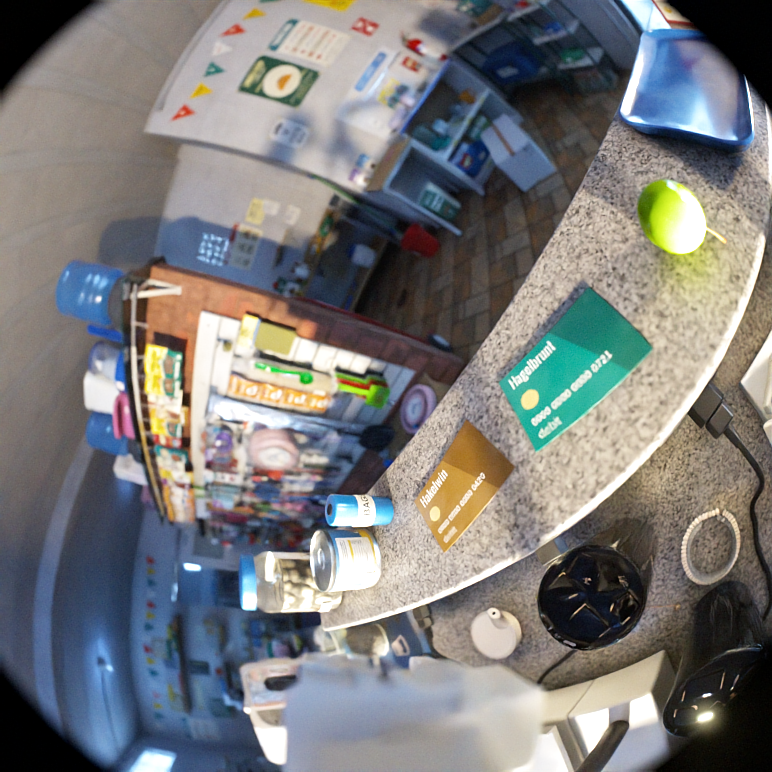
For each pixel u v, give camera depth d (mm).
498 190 1680
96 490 1899
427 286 2321
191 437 1479
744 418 87
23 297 610
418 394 1580
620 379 99
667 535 133
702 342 61
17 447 660
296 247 3097
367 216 2974
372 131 1665
